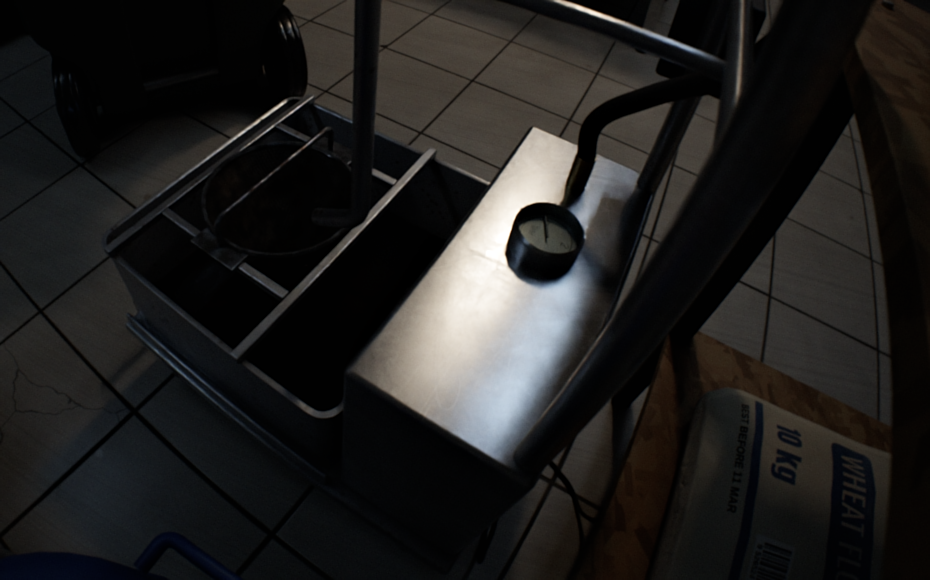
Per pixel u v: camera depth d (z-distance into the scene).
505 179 0.547
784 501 0.386
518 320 0.421
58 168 1.241
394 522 0.556
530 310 0.427
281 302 0.565
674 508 0.454
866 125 0.219
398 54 1.624
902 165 0.175
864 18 0.103
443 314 0.428
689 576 0.364
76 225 1.103
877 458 0.399
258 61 1.334
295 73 1.293
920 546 0.073
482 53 1.637
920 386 0.106
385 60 1.598
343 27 1.755
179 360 0.689
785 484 0.400
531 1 0.280
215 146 1.301
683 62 0.242
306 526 0.673
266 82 1.510
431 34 1.723
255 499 0.701
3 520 0.640
